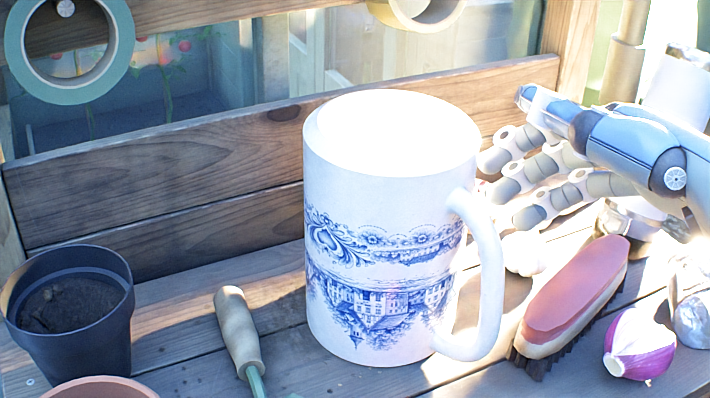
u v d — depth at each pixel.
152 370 0.638
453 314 0.677
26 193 0.621
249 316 0.664
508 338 0.693
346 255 0.584
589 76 1.118
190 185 0.710
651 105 0.750
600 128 0.512
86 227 0.674
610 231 0.784
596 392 0.636
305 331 0.690
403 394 0.629
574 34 0.852
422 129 0.575
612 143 0.504
